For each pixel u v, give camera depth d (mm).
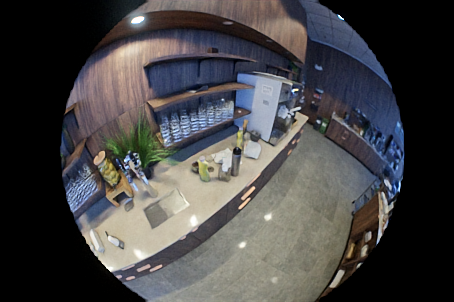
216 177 999
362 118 2321
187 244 801
